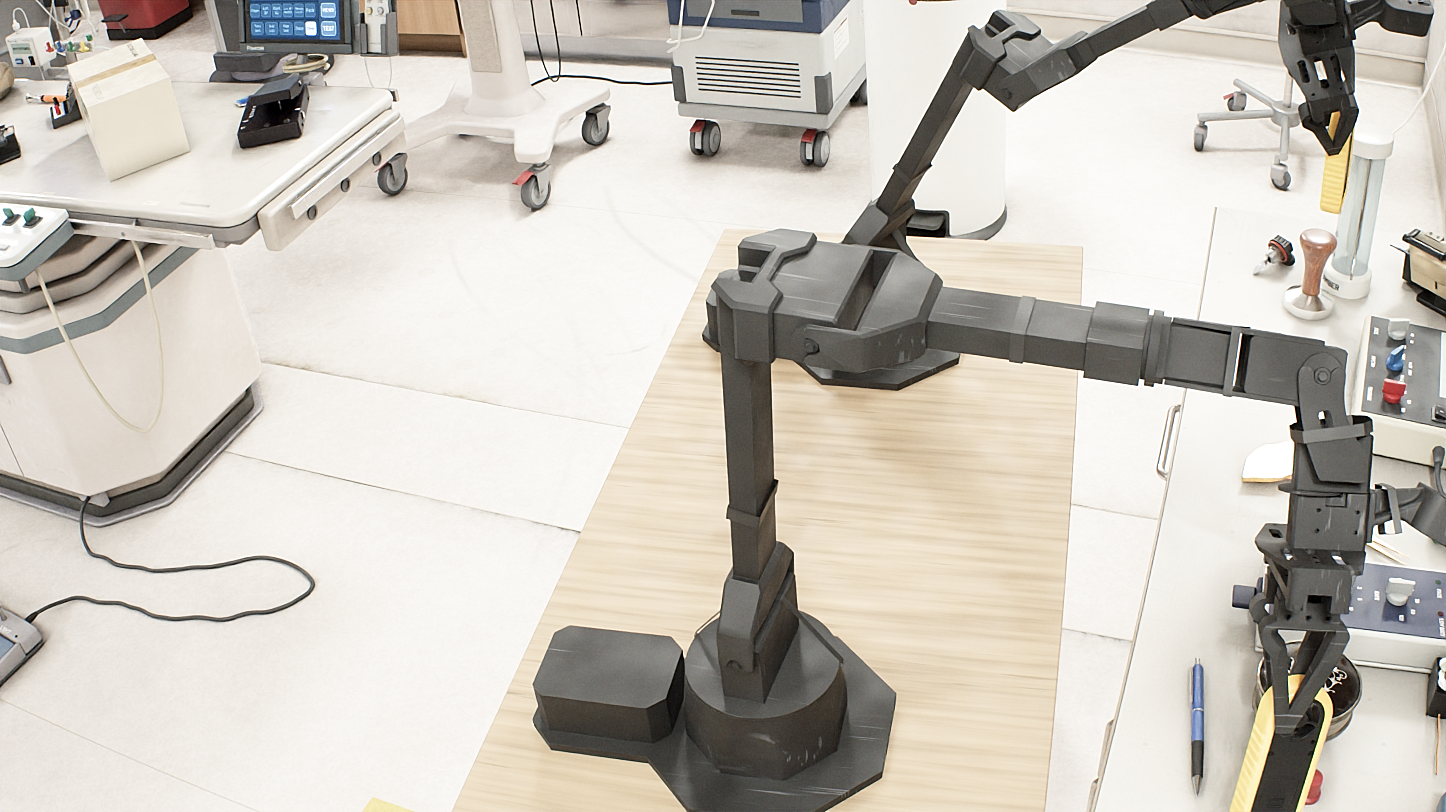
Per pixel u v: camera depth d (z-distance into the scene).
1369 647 1.003
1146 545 2.445
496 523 2.674
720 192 3.704
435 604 2.501
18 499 2.864
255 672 2.391
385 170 3.836
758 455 0.933
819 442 1.426
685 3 3.595
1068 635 2.288
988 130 3.235
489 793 1.091
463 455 2.863
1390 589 1.014
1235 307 1.451
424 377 3.114
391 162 3.830
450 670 2.361
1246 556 1.140
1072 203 3.490
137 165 2.293
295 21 2.546
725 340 0.867
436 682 2.340
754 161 3.838
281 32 2.566
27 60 2.888
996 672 1.146
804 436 1.436
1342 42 1.059
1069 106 3.971
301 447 2.941
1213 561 1.141
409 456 2.878
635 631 1.229
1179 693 1.027
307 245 3.707
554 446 2.859
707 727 1.058
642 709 1.085
